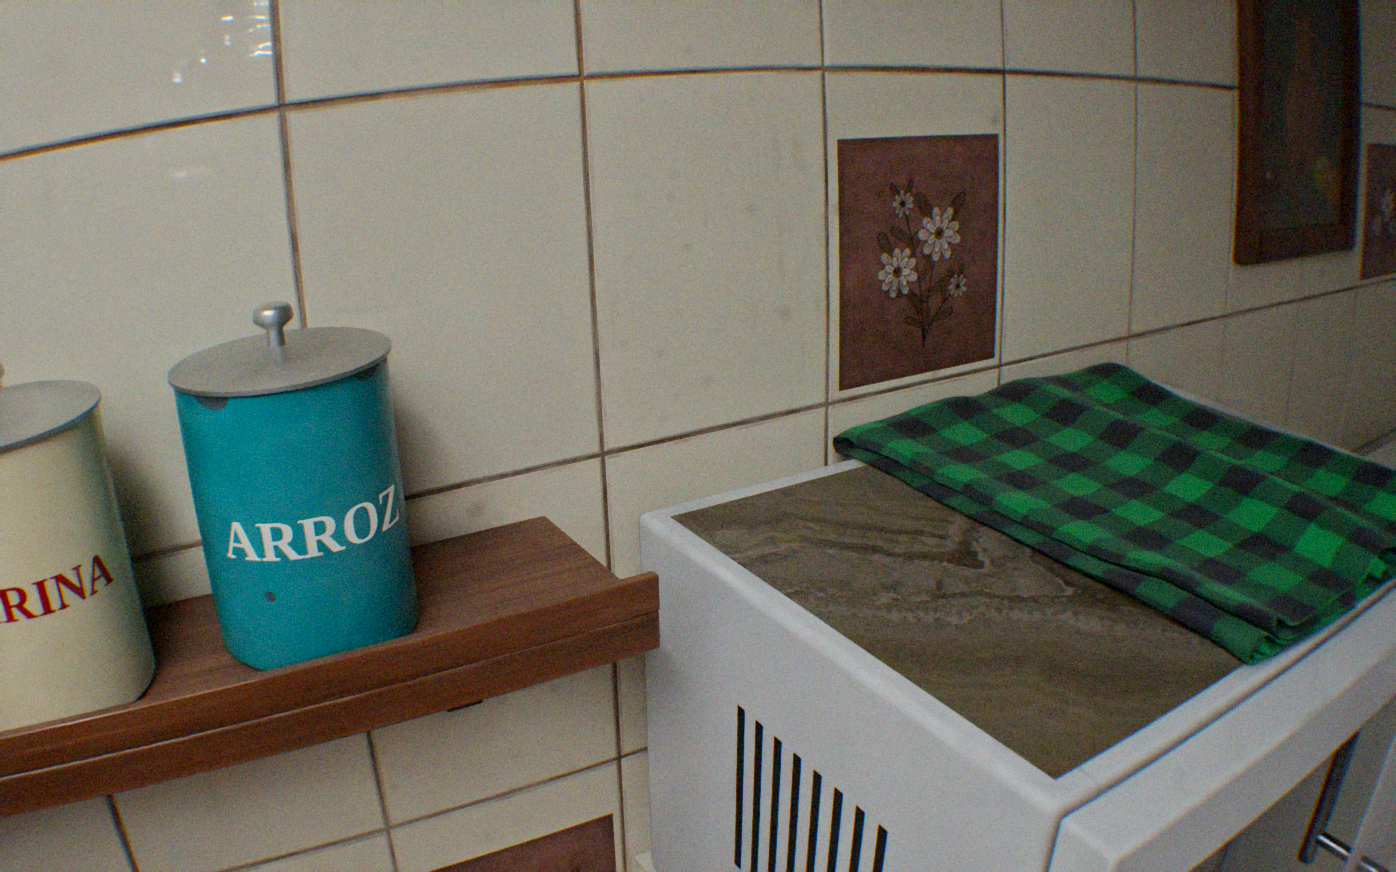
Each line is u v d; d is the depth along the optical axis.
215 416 0.416
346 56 0.488
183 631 0.496
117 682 0.423
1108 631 0.442
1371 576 0.447
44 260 0.453
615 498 0.627
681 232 0.594
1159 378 0.830
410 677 0.452
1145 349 0.810
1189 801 0.333
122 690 0.426
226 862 0.585
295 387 0.411
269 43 0.470
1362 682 0.391
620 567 0.642
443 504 0.581
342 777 0.602
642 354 0.606
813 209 0.628
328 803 0.603
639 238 0.585
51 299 0.460
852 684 0.441
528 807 0.667
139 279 0.477
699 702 0.573
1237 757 0.351
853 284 0.657
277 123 0.484
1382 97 0.922
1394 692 0.425
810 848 0.495
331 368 0.425
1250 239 0.821
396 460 0.467
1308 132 0.845
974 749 0.379
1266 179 0.827
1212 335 0.852
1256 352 0.898
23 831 0.523
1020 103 0.677
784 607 0.489
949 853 0.398
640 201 0.578
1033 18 0.662
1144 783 0.347
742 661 0.522
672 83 0.565
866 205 0.644
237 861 0.588
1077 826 0.333
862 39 0.608
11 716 0.400
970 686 0.416
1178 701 0.386
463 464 0.579
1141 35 0.715
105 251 0.466
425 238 0.534
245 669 0.463
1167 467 0.572
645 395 0.615
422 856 0.644
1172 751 0.362
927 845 0.410
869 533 0.553
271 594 0.440
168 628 0.499
